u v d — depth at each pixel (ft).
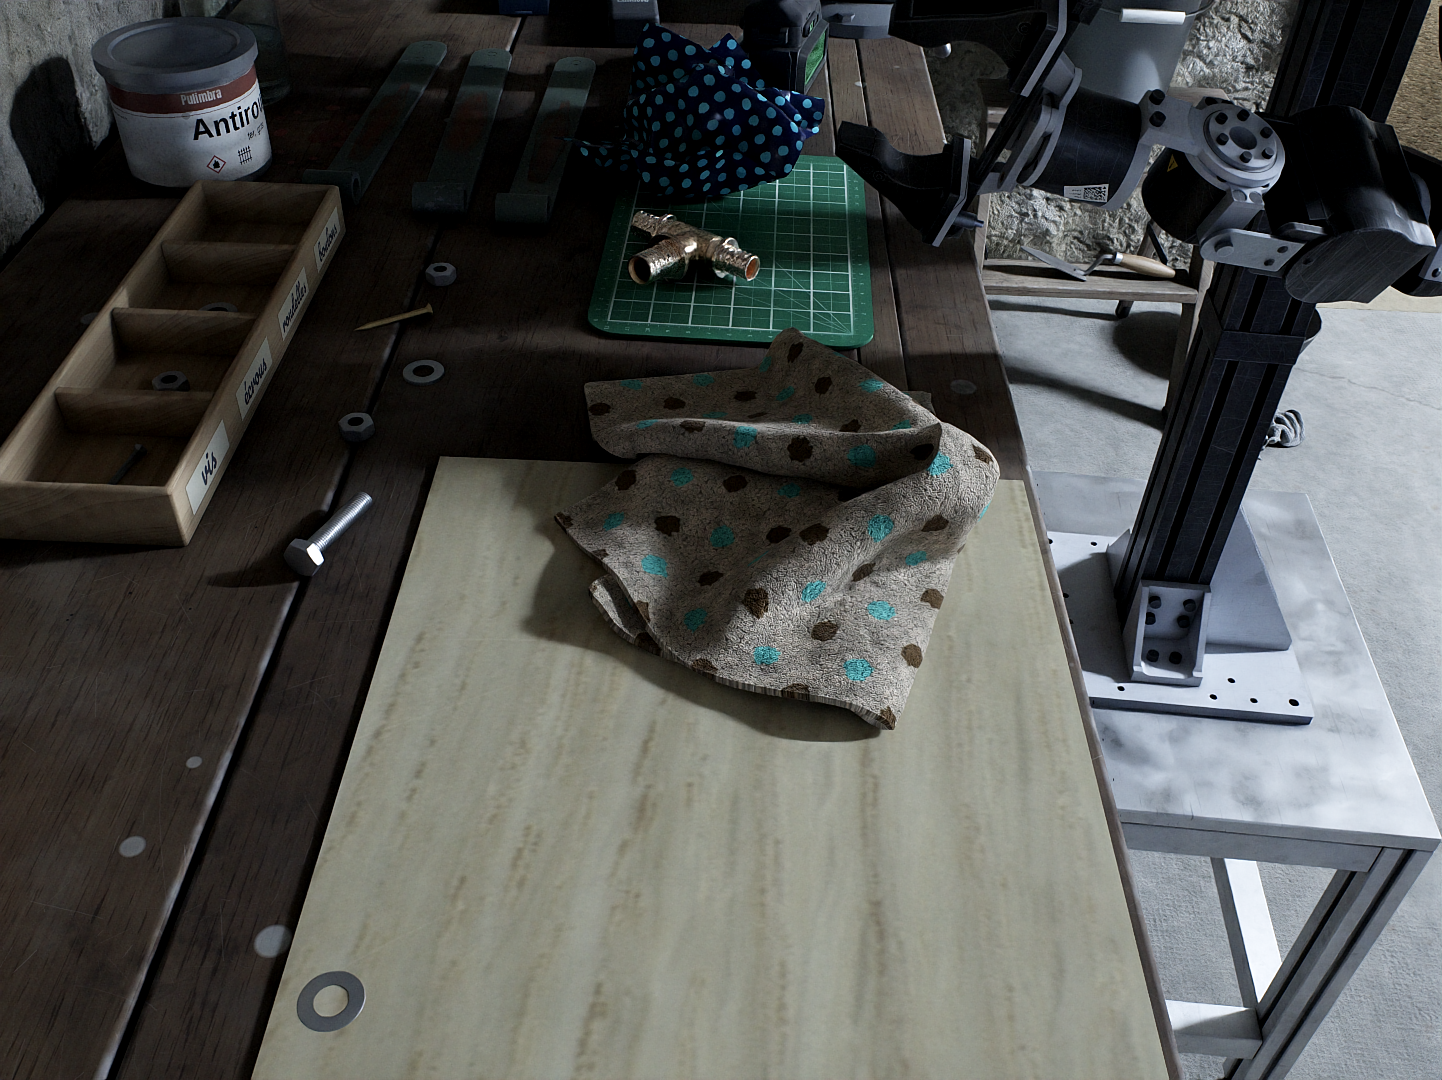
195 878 1.653
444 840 1.699
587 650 1.966
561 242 2.934
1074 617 3.954
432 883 1.649
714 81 3.037
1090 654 3.837
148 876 1.651
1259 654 3.860
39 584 2.045
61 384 2.281
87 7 3.202
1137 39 6.344
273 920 1.610
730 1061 1.484
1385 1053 4.603
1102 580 4.085
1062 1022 1.534
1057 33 2.006
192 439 2.152
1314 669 3.867
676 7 4.113
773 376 2.475
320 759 1.802
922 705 1.905
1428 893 5.119
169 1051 1.478
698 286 2.785
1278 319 3.172
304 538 2.148
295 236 2.875
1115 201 2.273
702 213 3.038
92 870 1.654
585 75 3.637
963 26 2.066
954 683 1.940
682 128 3.093
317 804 1.745
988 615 2.053
